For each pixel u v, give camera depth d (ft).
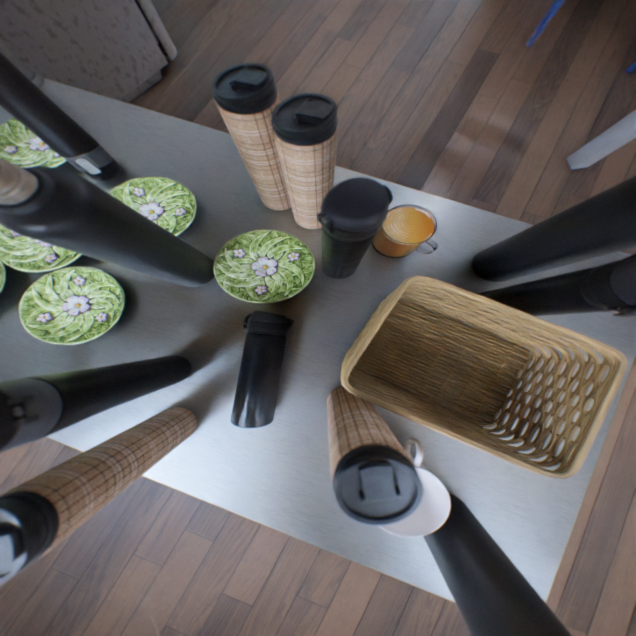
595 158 2.222
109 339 1.283
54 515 0.571
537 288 0.894
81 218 0.609
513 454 0.889
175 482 1.160
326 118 0.695
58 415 0.608
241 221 1.402
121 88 2.336
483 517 1.129
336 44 2.661
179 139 1.502
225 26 2.712
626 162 2.384
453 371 1.224
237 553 1.806
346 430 0.711
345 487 0.550
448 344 1.249
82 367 1.258
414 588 1.762
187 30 2.704
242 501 1.144
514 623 0.639
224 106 0.766
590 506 1.852
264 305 1.313
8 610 1.748
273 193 1.229
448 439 1.189
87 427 1.205
